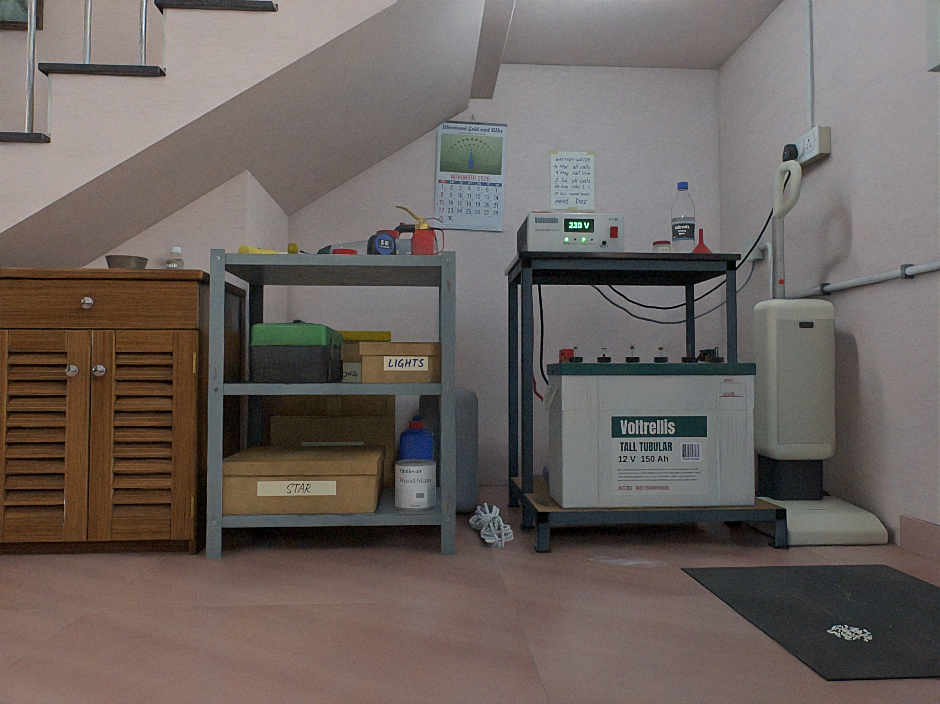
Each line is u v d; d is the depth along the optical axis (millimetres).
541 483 2118
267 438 2347
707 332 2784
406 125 2524
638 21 2439
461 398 2086
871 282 1822
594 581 1440
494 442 2711
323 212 2703
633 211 2783
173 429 1640
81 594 1355
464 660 1042
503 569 1528
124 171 1677
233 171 2032
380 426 2226
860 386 1893
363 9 1682
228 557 1629
